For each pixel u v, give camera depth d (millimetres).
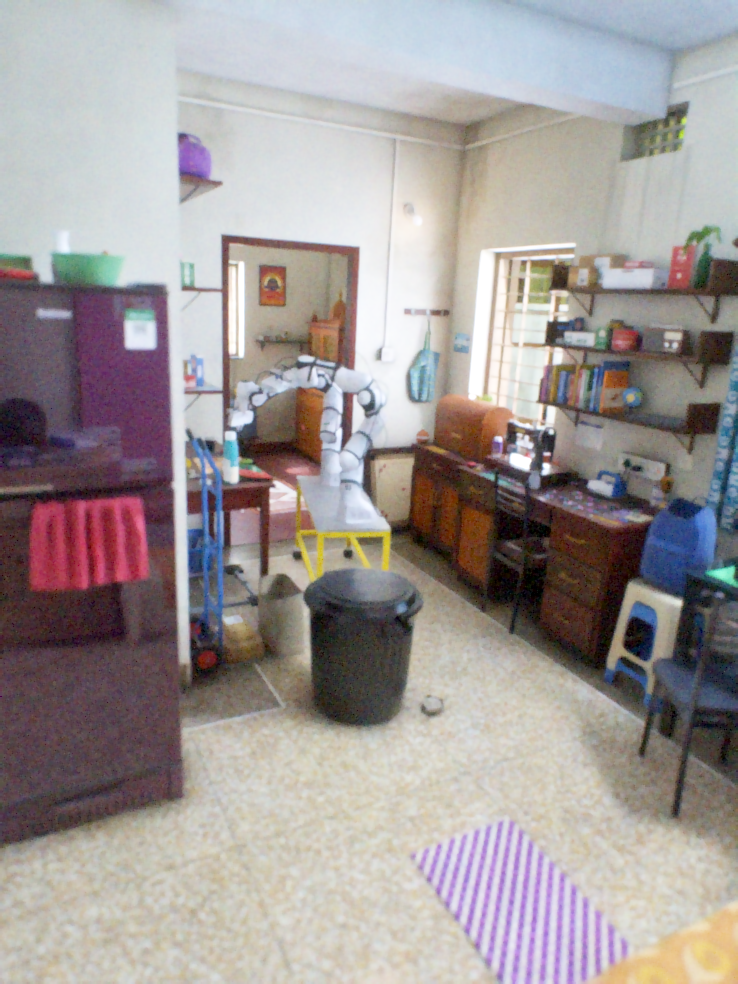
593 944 1918
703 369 3329
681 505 3137
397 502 5284
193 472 3661
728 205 3161
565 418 4205
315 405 7143
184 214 4161
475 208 4829
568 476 3919
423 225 4900
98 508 1918
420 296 5036
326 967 1821
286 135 4313
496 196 4616
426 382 5168
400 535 5249
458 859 2192
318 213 4533
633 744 2833
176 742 2283
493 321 4964
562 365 3950
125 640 2110
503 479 3693
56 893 2003
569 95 3147
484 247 4774
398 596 2811
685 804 2498
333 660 2799
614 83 3225
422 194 4836
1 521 1863
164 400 1978
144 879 2066
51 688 2044
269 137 4270
